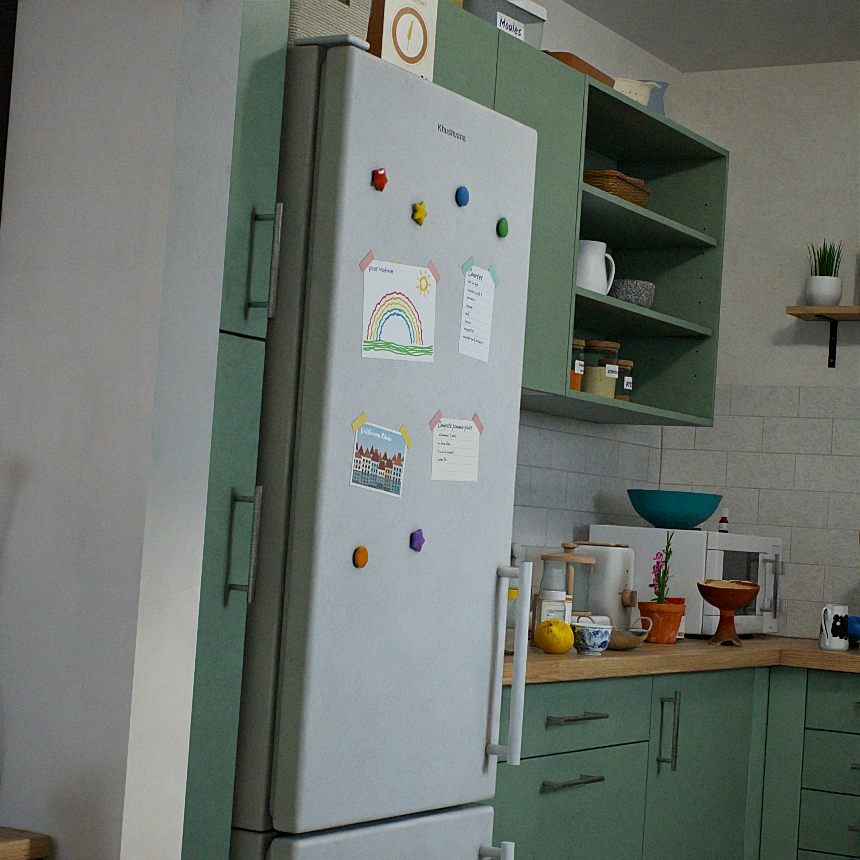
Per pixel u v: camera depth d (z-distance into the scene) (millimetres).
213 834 2753
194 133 1998
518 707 3214
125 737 1940
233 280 2752
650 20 4997
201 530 2029
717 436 5378
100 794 1951
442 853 3126
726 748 4425
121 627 1954
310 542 2796
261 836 2803
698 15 4920
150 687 1964
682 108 5520
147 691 1961
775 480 5281
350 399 2850
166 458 1975
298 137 2863
